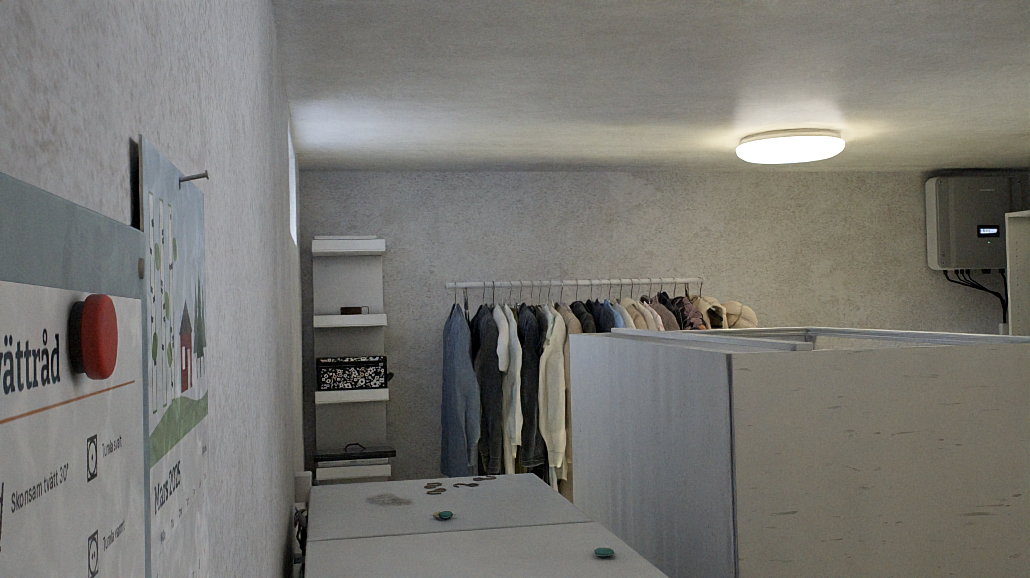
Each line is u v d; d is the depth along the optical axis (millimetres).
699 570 2183
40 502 248
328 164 4160
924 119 3436
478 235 4488
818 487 2022
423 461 4420
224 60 923
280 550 1841
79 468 288
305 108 2974
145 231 452
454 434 3987
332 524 2082
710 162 4392
